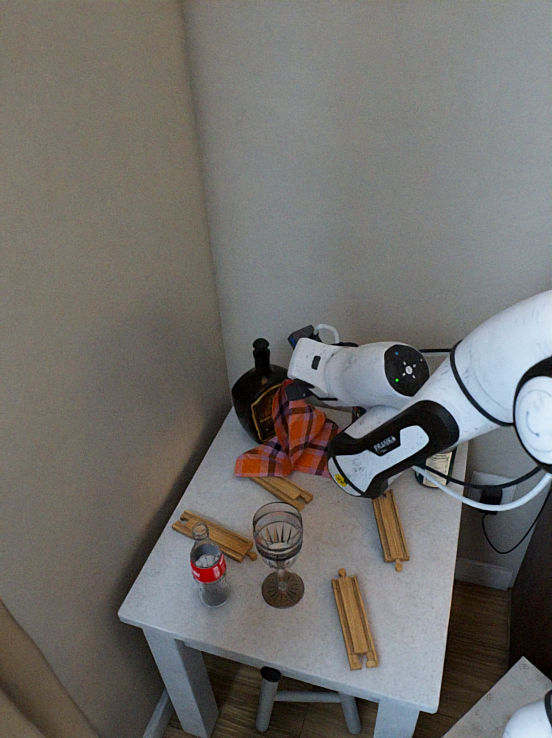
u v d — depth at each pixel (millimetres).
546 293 544
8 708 392
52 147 661
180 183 969
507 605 1434
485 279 995
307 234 1049
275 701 1286
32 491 723
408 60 828
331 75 873
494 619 1408
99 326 811
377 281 1063
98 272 788
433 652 841
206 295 1143
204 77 933
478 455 1238
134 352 913
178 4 868
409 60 828
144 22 792
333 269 1076
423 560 963
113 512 925
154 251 923
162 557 992
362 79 863
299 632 877
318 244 1054
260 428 1152
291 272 1108
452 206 937
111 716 1019
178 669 1025
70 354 757
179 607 918
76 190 716
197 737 1233
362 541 998
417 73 835
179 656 987
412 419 659
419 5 782
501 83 809
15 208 622
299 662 841
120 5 734
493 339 575
